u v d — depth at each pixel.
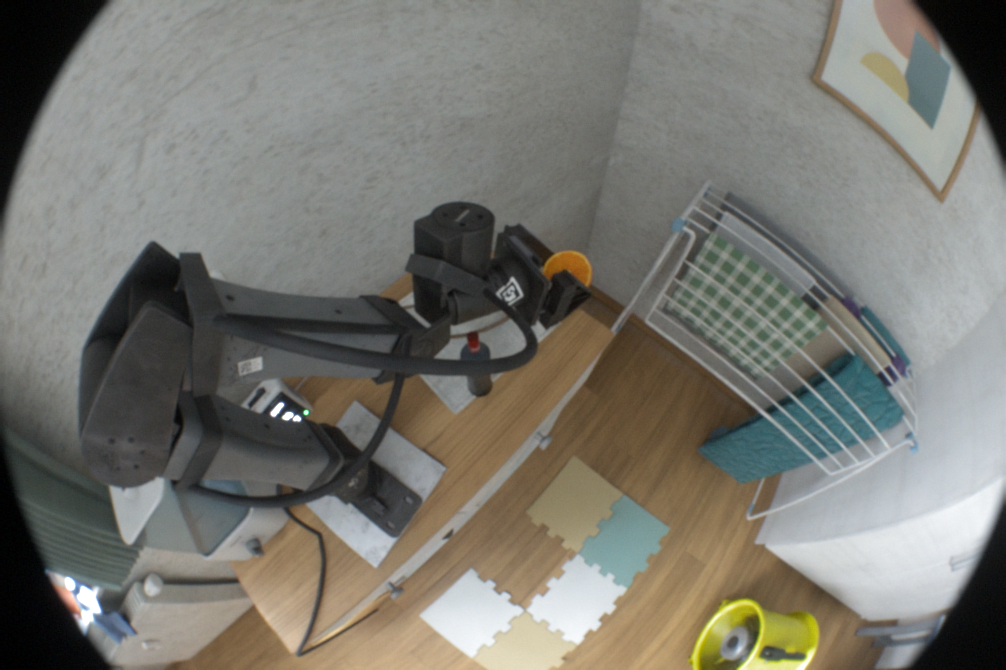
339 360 0.115
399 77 0.349
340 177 0.393
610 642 0.791
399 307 0.297
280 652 0.626
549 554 1.004
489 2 0.335
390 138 0.415
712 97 0.642
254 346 0.142
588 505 1.096
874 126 0.297
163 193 0.187
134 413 0.075
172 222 0.216
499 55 0.438
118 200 0.133
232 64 0.166
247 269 0.349
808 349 0.642
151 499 0.147
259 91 0.218
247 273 0.352
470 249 0.273
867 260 0.535
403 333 0.243
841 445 0.531
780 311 0.563
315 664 0.638
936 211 0.234
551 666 0.738
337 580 0.334
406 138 0.437
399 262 0.607
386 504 0.390
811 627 0.436
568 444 1.237
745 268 0.579
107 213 0.125
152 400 0.085
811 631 0.418
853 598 0.487
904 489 0.331
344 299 0.245
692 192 0.915
